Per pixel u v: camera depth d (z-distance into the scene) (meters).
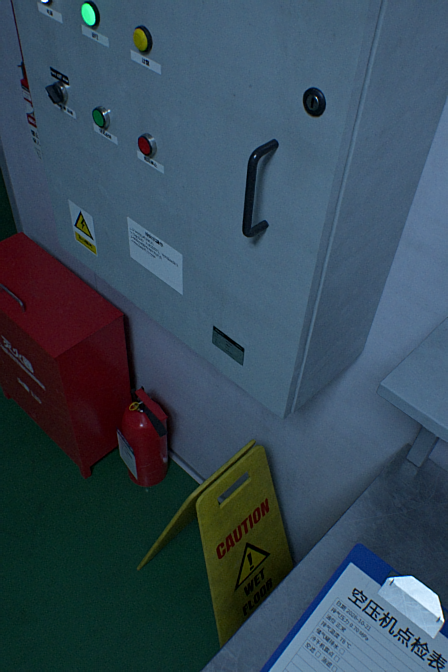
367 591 0.932
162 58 0.734
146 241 0.985
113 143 0.905
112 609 1.685
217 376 1.527
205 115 0.733
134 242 1.015
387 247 0.878
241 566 1.475
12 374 1.901
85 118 0.923
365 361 1.101
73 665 1.588
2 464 1.966
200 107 0.731
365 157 0.665
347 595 0.926
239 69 0.657
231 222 0.805
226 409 1.587
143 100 0.801
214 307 0.945
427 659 0.872
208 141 0.753
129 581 1.738
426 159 0.800
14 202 1.854
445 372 0.684
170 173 0.844
